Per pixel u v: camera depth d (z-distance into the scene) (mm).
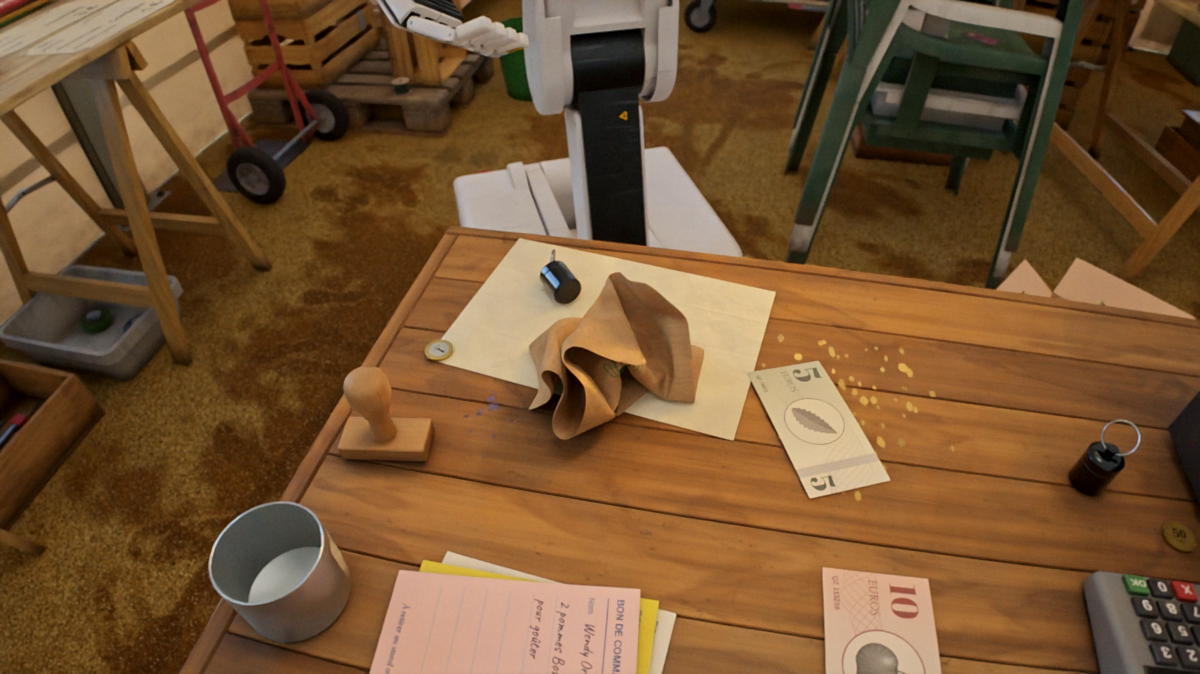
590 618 383
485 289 605
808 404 501
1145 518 424
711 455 473
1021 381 518
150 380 1569
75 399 1401
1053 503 436
